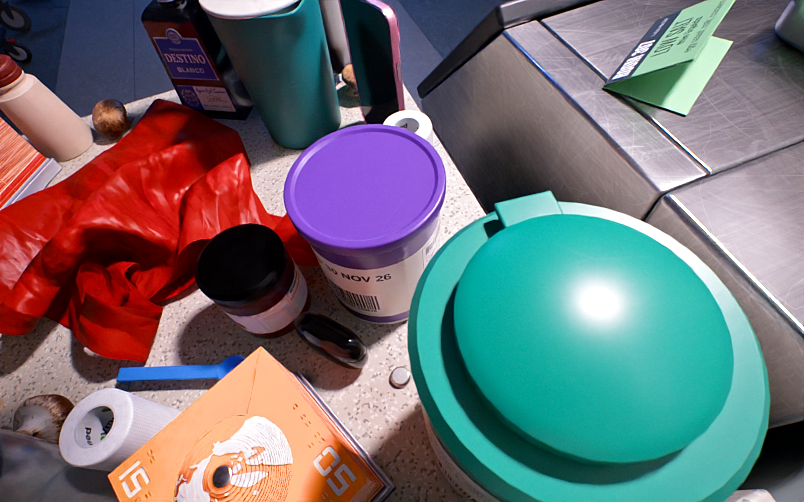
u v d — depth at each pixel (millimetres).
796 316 223
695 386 106
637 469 108
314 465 212
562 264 128
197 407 233
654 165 288
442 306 138
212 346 344
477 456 113
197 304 367
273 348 338
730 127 300
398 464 284
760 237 250
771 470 305
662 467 107
